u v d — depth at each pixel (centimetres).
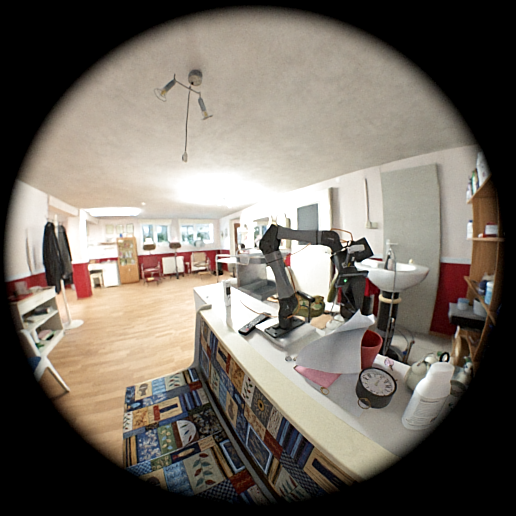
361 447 17.9
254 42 50.0
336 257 51.8
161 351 155.3
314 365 43.6
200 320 87.8
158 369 127.9
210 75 68.3
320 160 180.8
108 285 405.4
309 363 44.4
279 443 28.3
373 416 24.7
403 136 110.7
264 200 384.8
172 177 211.8
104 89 58.5
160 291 382.5
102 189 207.5
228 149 155.1
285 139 139.8
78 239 285.7
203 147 146.9
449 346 110.5
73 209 258.1
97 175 161.1
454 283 120.4
